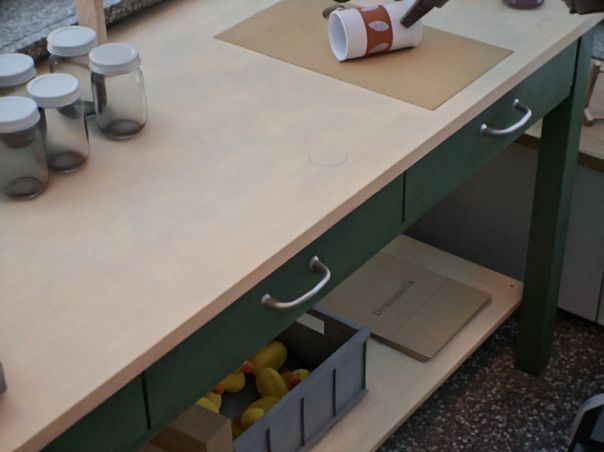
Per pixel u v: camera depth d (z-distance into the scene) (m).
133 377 1.409
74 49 1.793
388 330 2.510
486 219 2.807
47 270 1.546
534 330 2.626
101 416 1.426
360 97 1.915
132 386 1.455
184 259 1.560
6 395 1.351
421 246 2.775
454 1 2.215
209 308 1.488
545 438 2.535
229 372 1.633
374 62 2.014
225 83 1.963
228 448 1.924
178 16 2.182
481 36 2.091
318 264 1.691
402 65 2.004
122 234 1.610
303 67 2.004
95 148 1.798
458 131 1.935
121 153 1.785
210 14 2.186
